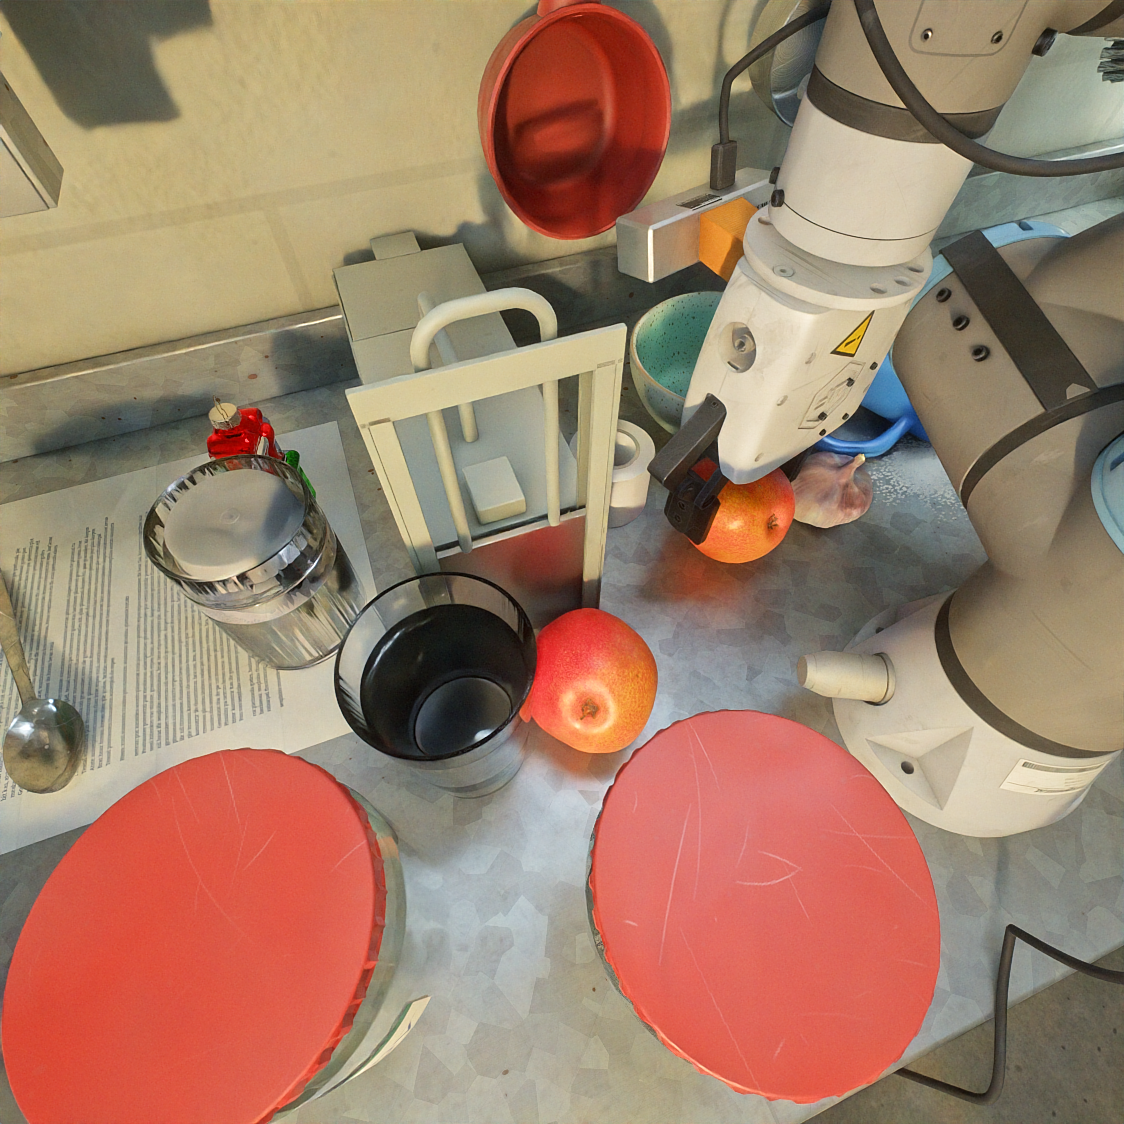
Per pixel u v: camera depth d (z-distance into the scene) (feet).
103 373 1.424
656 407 1.346
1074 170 0.577
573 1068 0.865
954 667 0.895
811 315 0.749
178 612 1.273
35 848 1.026
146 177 1.212
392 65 1.210
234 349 1.490
